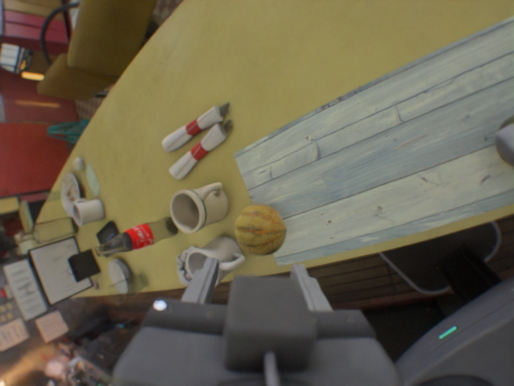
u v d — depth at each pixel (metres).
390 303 1.216
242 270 0.493
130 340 2.094
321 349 0.080
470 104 0.246
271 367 0.059
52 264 0.875
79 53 0.659
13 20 1.189
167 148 0.501
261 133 0.408
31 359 2.276
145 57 0.518
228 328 0.064
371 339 0.086
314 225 0.393
